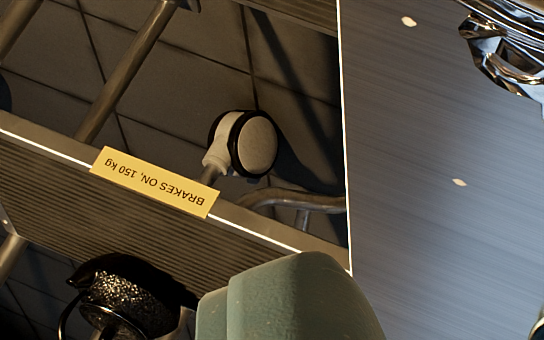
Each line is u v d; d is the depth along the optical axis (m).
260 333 0.109
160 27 1.621
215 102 2.111
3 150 1.265
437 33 0.216
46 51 2.244
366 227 0.291
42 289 3.477
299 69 1.900
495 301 0.292
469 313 0.304
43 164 1.243
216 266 1.258
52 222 1.375
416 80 0.231
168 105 2.200
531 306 0.285
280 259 0.119
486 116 0.230
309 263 0.117
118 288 1.315
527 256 0.267
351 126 0.256
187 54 2.019
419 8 0.213
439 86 0.229
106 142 2.454
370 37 0.226
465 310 0.303
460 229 0.271
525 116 0.225
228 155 2.012
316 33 1.798
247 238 1.175
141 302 1.315
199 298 1.359
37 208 1.358
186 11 1.912
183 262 1.295
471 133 0.237
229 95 2.068
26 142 1.229
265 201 1.772
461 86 0.226
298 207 1.785
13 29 1.297
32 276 3.418
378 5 0.217
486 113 0.230
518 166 0.239
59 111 2.434
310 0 1.213
